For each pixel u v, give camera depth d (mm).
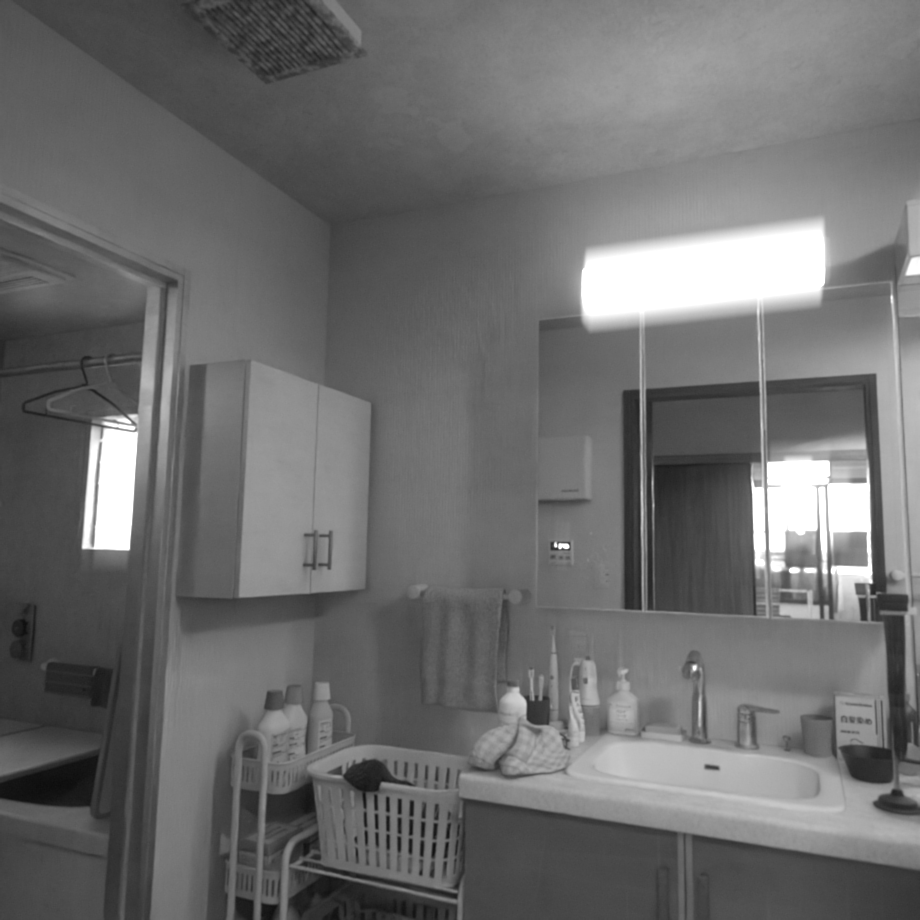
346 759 2162
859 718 1775
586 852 1536
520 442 2280
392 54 1733
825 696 1881
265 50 1644
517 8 1579
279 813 2301
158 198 1936
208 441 1961
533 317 2310
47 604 3156
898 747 1400
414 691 2324
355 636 2428
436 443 2392
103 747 2016
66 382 3265
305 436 2141
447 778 2250
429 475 2389
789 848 1365
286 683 2351
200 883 1995
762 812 1420
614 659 2096
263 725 2036
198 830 1995
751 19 1599
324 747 2146
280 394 2043
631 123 1993
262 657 2251
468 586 2294
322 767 2052
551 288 2298
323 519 2209
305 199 2461
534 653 2188
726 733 1962
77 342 3266
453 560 2323
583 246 2272
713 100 1886
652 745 1889
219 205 2142
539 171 2253
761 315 2038
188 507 1962
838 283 1979
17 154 1585
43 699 3103
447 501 2354
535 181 2314
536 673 2179
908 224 1703
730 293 1960
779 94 1856
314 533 2105
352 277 2594
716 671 1988
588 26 1629
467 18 1612
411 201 2462
